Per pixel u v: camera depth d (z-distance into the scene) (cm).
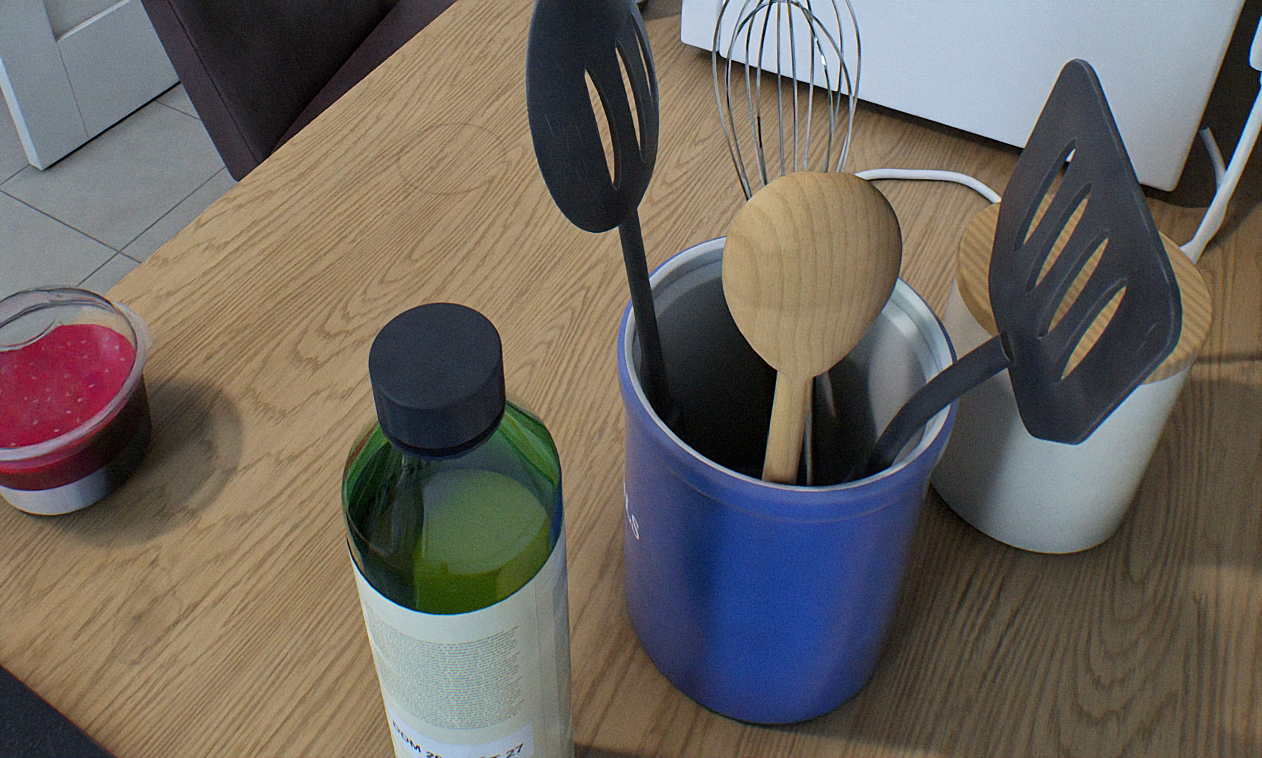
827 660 43.6
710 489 38.2
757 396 51.9
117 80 221.0
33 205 205.6
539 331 63.6
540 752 35.9
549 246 69.1
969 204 71.1
